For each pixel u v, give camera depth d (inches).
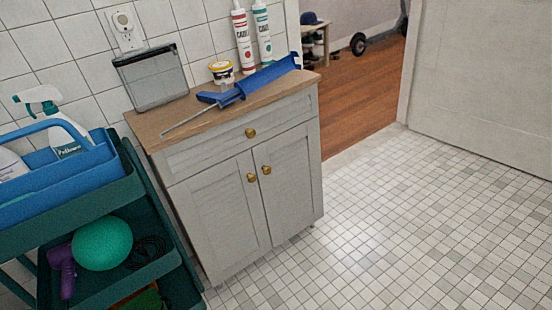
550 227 51.43
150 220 46.04
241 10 39.22
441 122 72.63
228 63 41.35
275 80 40.43
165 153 32.95
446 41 63.74
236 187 41.34
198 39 40.99
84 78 35.83
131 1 35.02
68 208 27.56
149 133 33.45
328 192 66.93
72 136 30.72
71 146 32.43
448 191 61.65
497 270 46.88
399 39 144.57
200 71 43.12
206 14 40.16
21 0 29.94
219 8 40.71
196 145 35.27
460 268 48.06
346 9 139.39
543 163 58.59
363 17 147.22
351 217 60.08
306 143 45.31
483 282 45.72
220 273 47.06
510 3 52.24
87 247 35.27
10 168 30.27
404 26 141.55
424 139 77.15
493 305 42.91
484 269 47.36
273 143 41.06
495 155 65.50
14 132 27.92
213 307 49.27
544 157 58.01
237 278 52.95
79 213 28.32
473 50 60.24
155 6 36.50
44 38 32.17
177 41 39.63
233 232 44.76
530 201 56.43
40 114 34.96
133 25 34.06
